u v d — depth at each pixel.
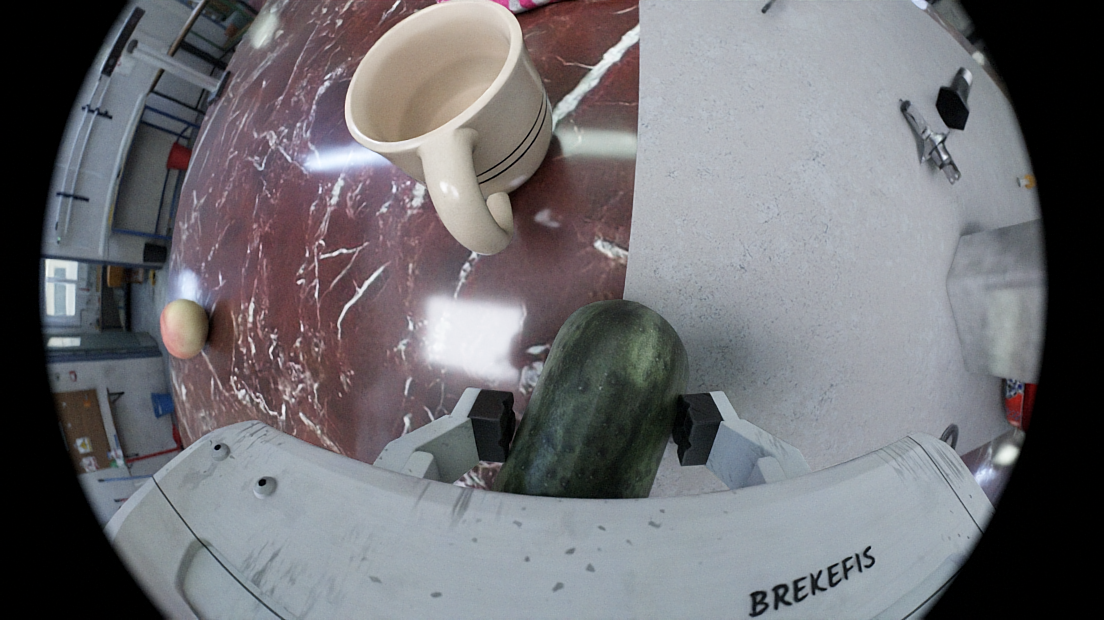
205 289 0.278
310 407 0.226
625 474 0.079
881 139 0.144
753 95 0.169
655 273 0.179
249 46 0.316
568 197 0.191
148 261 1.474
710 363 0.171
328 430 0.221
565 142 0.193
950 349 0.119
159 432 1.478
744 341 0.167
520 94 0.115
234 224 0.264
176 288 0.313
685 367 0.099
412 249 0.209
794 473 0.051
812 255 0.160
